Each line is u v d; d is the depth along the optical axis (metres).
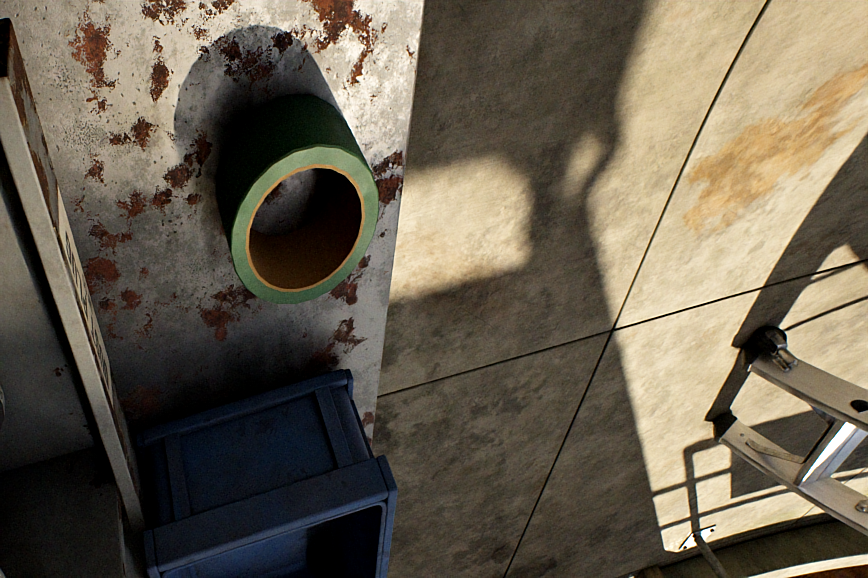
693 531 3.148
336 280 0.427
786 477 2.245
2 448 0.456
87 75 0.352
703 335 2.030
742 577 3.311
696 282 1.840
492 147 1.357
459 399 1.922
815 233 1.826
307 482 0.485
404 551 2.490
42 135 0.326
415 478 2.156
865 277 2.025
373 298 0.518
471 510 2.406
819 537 3.407
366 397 0.600
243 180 0.373
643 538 3.038
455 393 1.898
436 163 1.348
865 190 1.755
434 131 1.296
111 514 0.445
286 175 0.366
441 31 1.163
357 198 0.397
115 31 0.341
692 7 1.261
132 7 0.336
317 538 0.730
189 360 0.511
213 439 0.525
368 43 0.380
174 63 0.360
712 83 1.393
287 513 0.473
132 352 0.490
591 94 1.332
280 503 0.478
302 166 0.365
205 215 0.428
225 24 0.353
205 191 0.416
